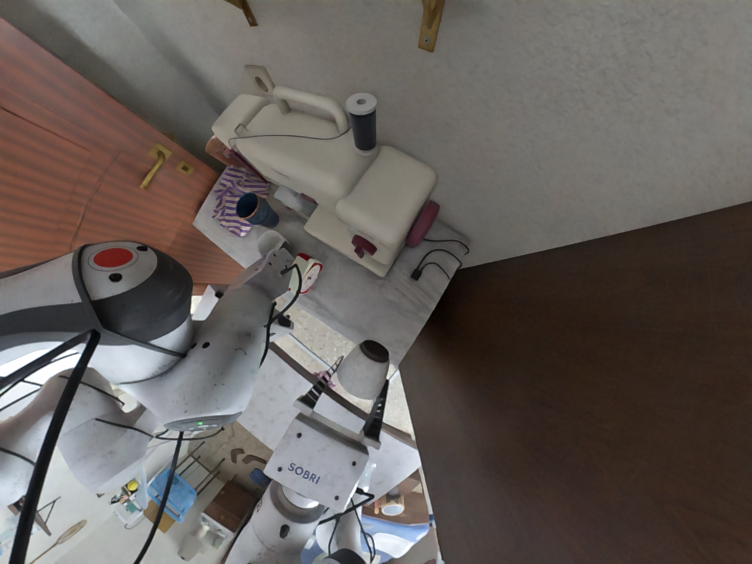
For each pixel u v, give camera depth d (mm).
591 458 74
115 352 54
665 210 78
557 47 58
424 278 426
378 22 102
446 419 288
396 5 81
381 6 86
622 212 123
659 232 89
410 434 1210
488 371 274
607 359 111
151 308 70
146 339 70
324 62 171
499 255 424
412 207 160
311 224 360
